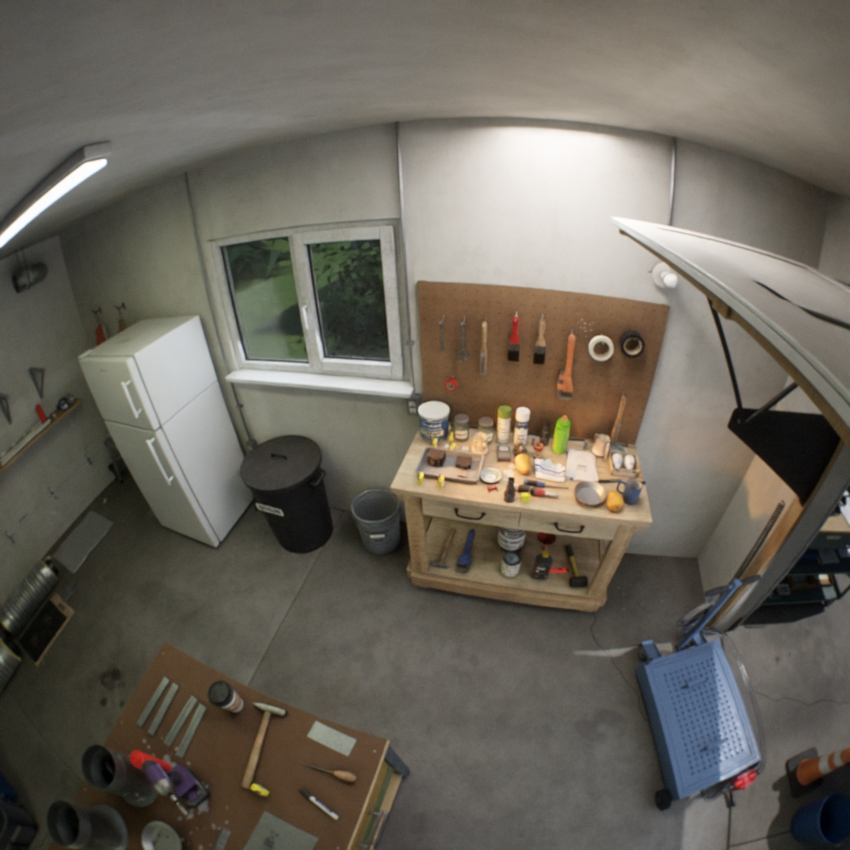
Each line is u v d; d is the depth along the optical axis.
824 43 0.131
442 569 2.244
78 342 2.620
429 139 1.388
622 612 2.073
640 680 1.619
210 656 1.883
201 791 0.658
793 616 1.724
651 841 0.910
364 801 0.745
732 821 0.831
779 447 1.127
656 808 1.058
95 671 1.612
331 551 2.595
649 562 2.348
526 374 1.891
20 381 2.055
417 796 1.306
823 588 1.694
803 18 0.116
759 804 0.840
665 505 2.133
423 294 1.793
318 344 2.140
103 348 1.904
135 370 1.749
